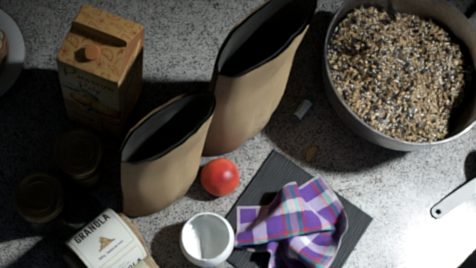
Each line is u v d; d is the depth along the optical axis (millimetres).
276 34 938
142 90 1101
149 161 841
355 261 1053
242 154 1082
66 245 994
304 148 1084
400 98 999
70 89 975
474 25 1094
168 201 1011
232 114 926
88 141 987
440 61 1023
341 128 1091
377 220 1064
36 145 1084
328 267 1047
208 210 1066
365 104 998
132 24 903
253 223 1049
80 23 873
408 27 1051
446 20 1031
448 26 1036
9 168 1078
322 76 1107
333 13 1128
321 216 1045
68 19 1124
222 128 965
